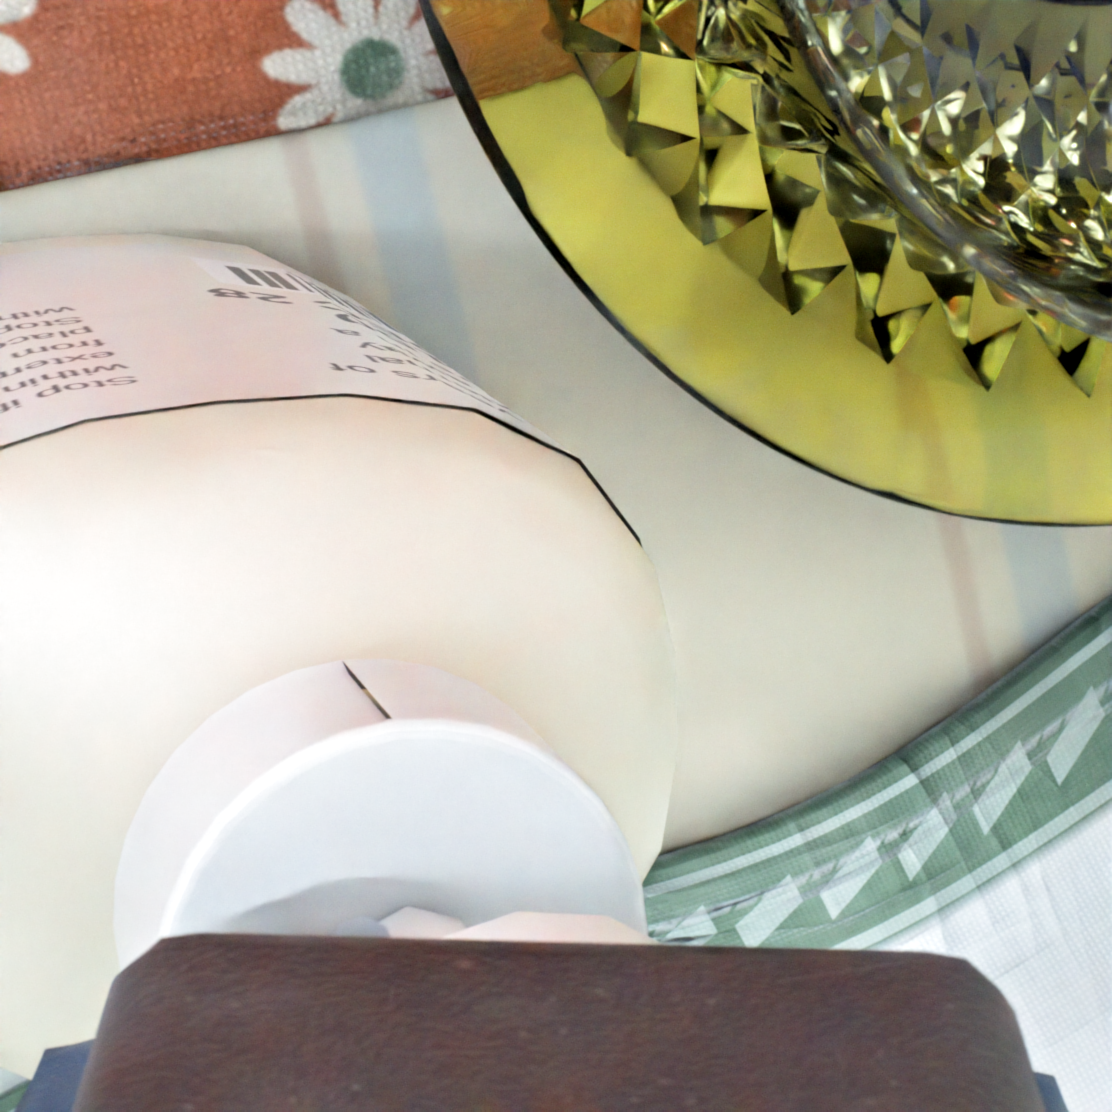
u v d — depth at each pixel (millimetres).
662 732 239
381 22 328
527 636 224
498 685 219
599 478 345
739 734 355
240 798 192
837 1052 105
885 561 357
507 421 250
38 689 216
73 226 324
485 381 340
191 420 237
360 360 260
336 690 203
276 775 193
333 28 327
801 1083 103
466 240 336
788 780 358
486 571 225
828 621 356
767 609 353
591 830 199
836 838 354
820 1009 108
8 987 221
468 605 222
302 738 196
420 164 333
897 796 355
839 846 355
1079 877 364
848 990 109
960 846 360
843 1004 108
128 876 203
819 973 110
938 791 357
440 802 196
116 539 222
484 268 337
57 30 319
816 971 111
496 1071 103
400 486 229
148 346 262
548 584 229
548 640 225
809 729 357
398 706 197
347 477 228
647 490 347
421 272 335
